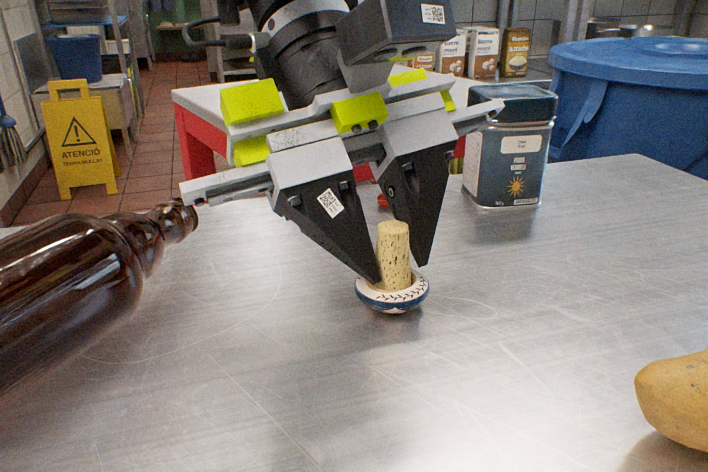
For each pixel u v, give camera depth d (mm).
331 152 289
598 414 240
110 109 3223
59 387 260
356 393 254
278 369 270
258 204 464
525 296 327
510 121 408
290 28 299
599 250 380
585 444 225
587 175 518
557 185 495
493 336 292
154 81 5920
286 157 282
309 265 366
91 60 3221
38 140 2988
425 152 305
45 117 2709
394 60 278
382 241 299
